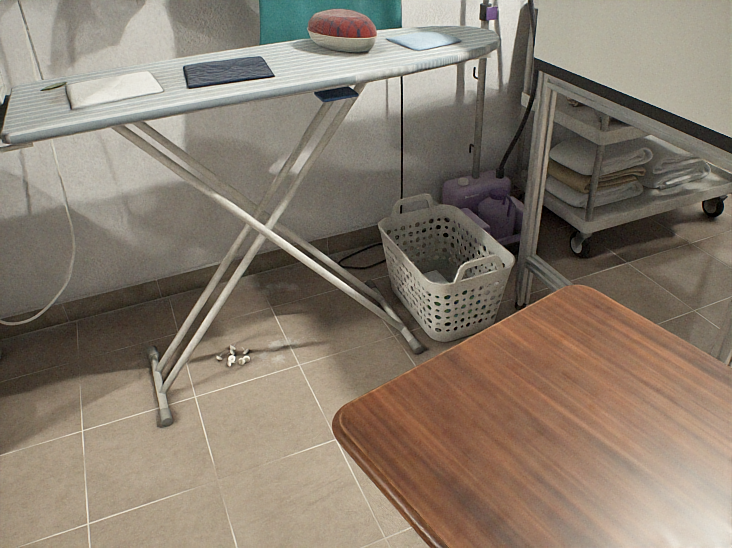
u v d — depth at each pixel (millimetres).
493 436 726
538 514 637
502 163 2354
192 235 2159
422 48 1528
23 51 1666
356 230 2413
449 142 2383
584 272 2259
